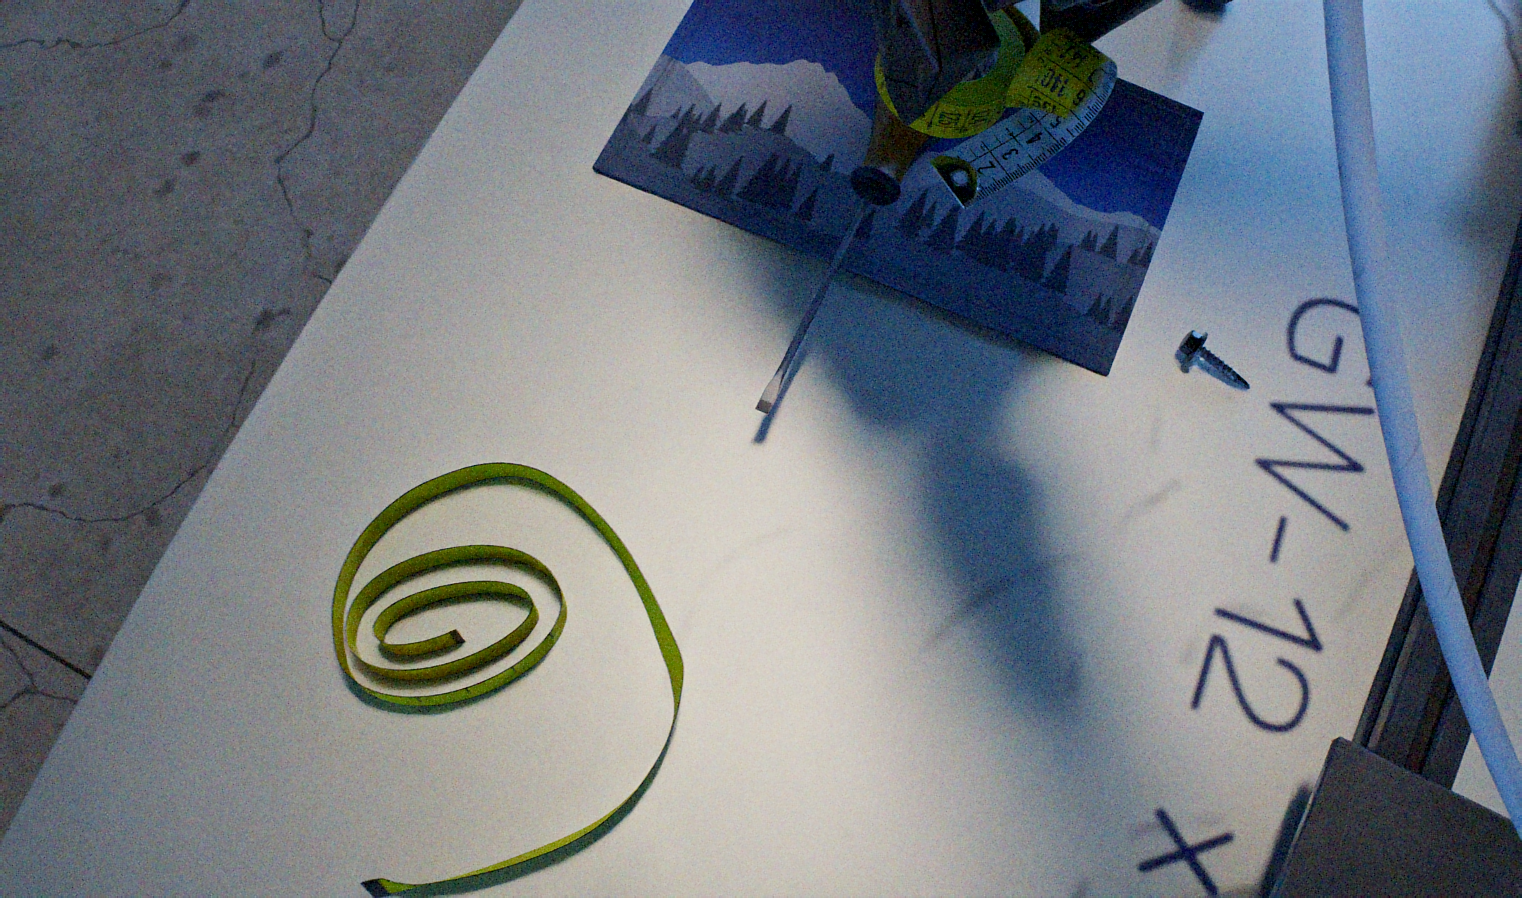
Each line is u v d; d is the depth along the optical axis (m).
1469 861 0.407
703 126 0.545
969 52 0.350
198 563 0.479
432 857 0.443
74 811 0.445
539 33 0.566
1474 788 0.451
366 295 0.520
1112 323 0.514
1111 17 0.408
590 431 0.500
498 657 0.468
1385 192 0.542
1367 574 0.481
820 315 0.517
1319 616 0.475
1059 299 0.518
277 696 0.462
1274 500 0.491
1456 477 0.482
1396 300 0.523
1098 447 0.499
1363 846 0.409
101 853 0.440
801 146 0.542
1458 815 0.413
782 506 0.490
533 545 0.483
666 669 0.468
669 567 0.481
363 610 0.471
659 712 0.462
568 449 0.497
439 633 0.471
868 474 0.494
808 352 0.512
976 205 0.533
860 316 0.517
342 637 0.468
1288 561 0.483
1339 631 0.473
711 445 0.498
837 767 0.456
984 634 0.473
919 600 0.477
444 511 0.488
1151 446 0.499
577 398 0.504
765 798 0.452
